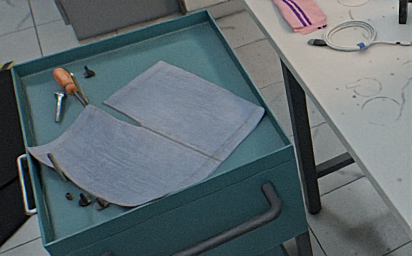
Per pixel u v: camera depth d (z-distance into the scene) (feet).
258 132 3.280
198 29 3.990
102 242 2.776
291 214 3.456
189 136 3.237
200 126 3.295
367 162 3.061
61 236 2.758
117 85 3.553
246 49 7.935
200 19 4.011
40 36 8.074
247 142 3.223
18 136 6.600
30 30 8.174
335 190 6.178
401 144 3.159
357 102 3.399
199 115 3.360
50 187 2.971
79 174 2.997
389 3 4.170
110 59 3.736
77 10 7.756
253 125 3.302
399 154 3.106
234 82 3.591
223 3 8.363
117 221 2.745
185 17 3.939
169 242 3.030
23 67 3.555
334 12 4.075
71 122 3.315
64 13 7.695
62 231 2.779
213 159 3.116
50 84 3.550
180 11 8.576
